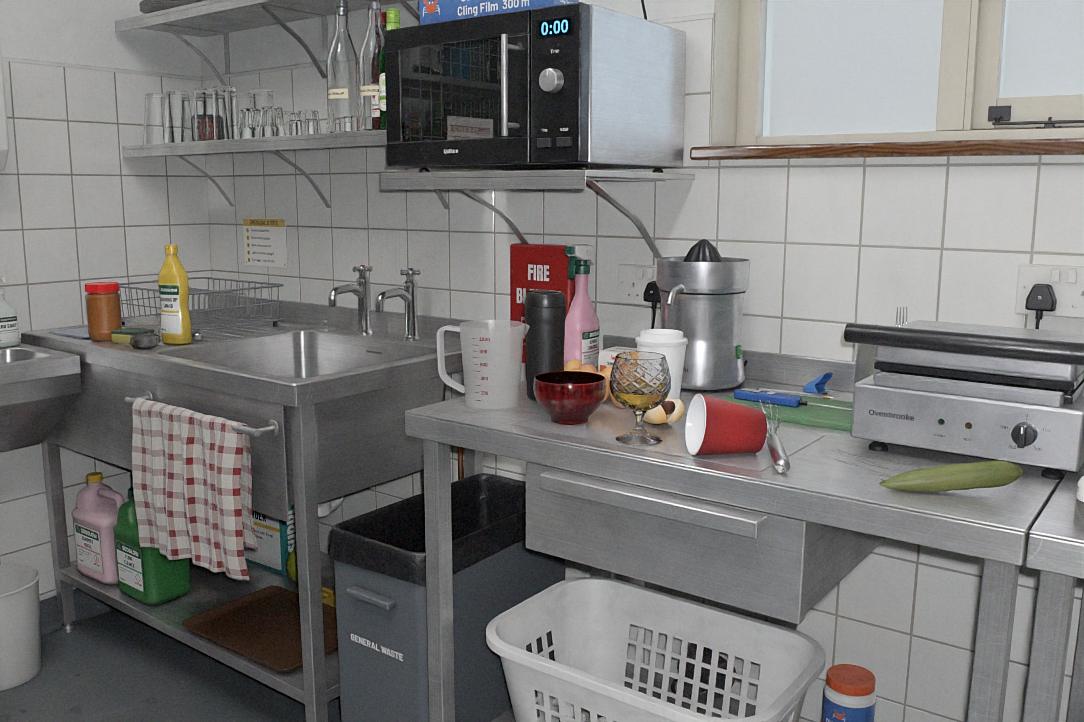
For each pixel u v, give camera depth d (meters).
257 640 2.278
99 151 2.728
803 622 1.977
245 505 1.986
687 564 1.356
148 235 2.882
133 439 2.155
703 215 1.986
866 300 1.804
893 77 1.858
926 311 1.739
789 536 1.254
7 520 2.626
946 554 1.778
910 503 1.162
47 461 2.646
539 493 1.505
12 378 2.253
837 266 1.829
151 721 2.283
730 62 1.981
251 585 2.611
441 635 1.730
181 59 2.911
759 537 1.281
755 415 1.359
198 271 3.038
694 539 1.343
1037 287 1.571
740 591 1.310
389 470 2.190
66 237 2.677
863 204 1.783
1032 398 1.247
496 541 1.953
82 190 2.700
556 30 1.657
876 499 1.178
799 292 1.883
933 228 1.711
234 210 2.957
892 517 1.160
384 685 1.902
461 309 2.436
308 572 1.979
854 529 1.191
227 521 1.967
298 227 2.782
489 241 2.348
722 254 1.972
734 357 1.820
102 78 2.710
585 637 1.990
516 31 1.711
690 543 1.348
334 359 2.584
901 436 1.359
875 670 1.895
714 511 1.284
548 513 1.499
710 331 1.794
